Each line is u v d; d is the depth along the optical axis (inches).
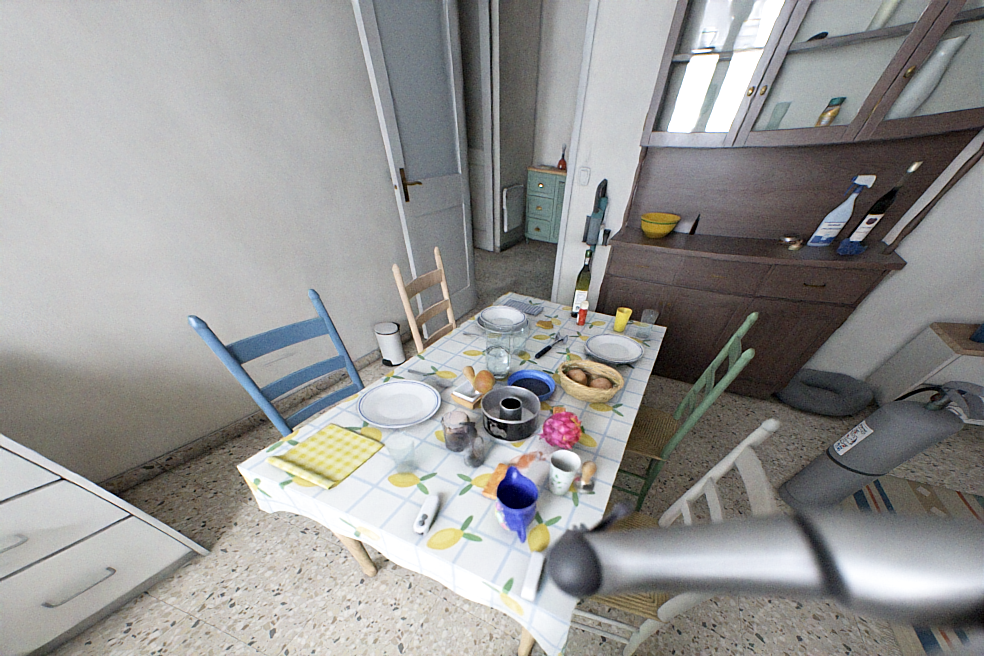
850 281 79.03
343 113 78.07
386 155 88.94
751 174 86.06
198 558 57.01
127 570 49.88
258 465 33.38
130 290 58.48
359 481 32.68
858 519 9.61
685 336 96.58
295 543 59.23
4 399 53.67
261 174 67.98
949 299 89.55
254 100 65.46
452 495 32.14
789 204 86.78
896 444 57.69
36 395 55.28
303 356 83.80
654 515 68.36
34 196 51.12
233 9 62.08
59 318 54.55
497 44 150.30
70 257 53.89
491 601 28.88
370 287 94.78
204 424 71.39
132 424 63.32
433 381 46.19
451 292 121.68
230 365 39.52
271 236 71.36
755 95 71.57
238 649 48.39
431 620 51.33
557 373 50.05
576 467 31.49
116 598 50.35
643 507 69.64
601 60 86.32
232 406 74.33
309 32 70.71
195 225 62.25
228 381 72.22
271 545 58.83
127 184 56.09
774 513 10.96
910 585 8.66
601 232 104.28
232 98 63.17
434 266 109.01
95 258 55.37
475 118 165.05
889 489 77.80
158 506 63.46
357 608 52.12
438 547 28.11
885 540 9.03
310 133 73.40
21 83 49.49
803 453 85.17
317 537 60.19
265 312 73.96
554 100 183.21
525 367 50.70
